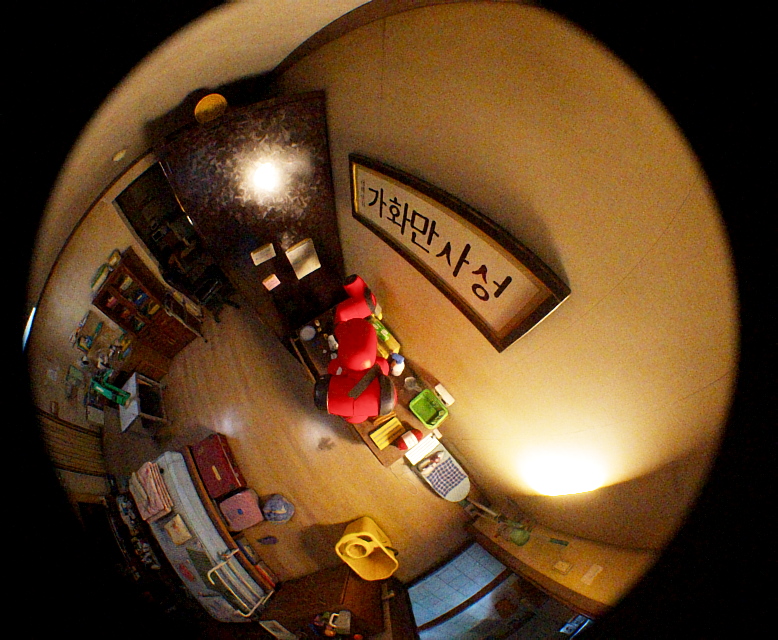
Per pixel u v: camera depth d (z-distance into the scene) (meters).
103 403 0.853
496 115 0.174
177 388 1.703
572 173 0.148
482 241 0.365
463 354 0.670
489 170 0.264
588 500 0.299
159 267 1.347
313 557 1.035
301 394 1.857
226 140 0.330
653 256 0.089
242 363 1.963
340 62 0.238
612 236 0.144
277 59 0.244
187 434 1.460
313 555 1.048
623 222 0.116
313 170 0.636
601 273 0.189
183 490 0.835
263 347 2.073
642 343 0.144
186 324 1.718
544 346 0.365
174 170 0.270
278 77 0.422
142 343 1.401
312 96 0.361
